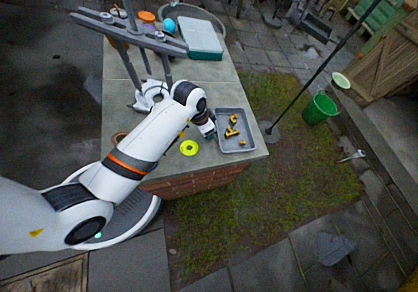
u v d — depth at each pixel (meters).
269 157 1.568
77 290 0.806
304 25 0.788
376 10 4.364
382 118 2.794
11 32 1.292
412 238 1.738
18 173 0.928
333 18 4.679
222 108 0.613
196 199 1.187
